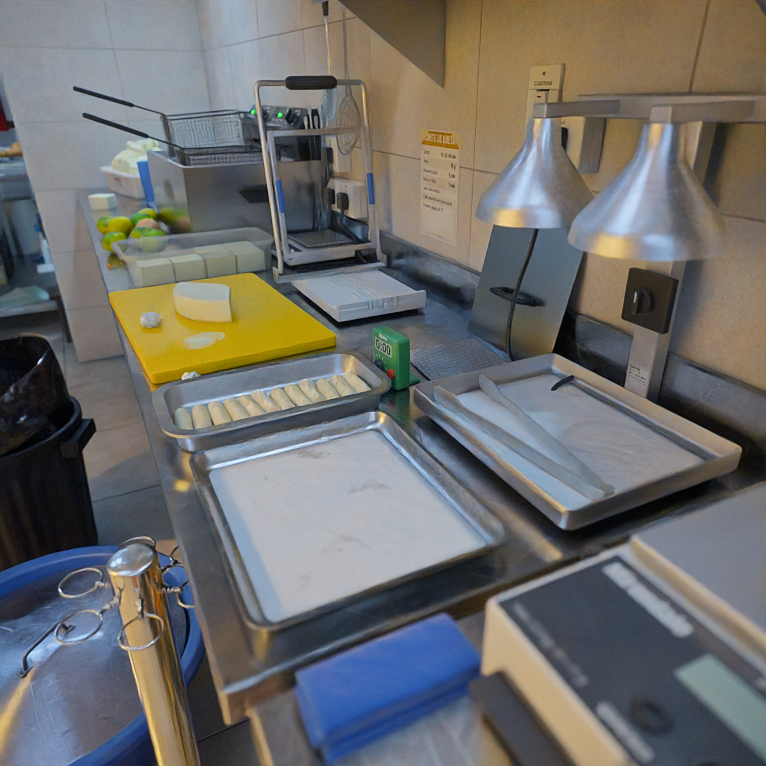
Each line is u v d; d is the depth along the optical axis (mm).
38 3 2617
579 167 880
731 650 347
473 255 1230
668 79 772
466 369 1023
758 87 679
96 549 1556
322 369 1001
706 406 790
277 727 412
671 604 377
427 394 906
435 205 1318
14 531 1635
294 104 1971
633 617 368
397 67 1351
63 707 1198
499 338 1111
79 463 1766
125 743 1105
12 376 1834
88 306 3143
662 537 404
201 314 1194
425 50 1162
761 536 404
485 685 373
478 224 1193
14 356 1771
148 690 836
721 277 759
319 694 408
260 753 415
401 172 1428
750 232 717
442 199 1288
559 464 706
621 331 906
